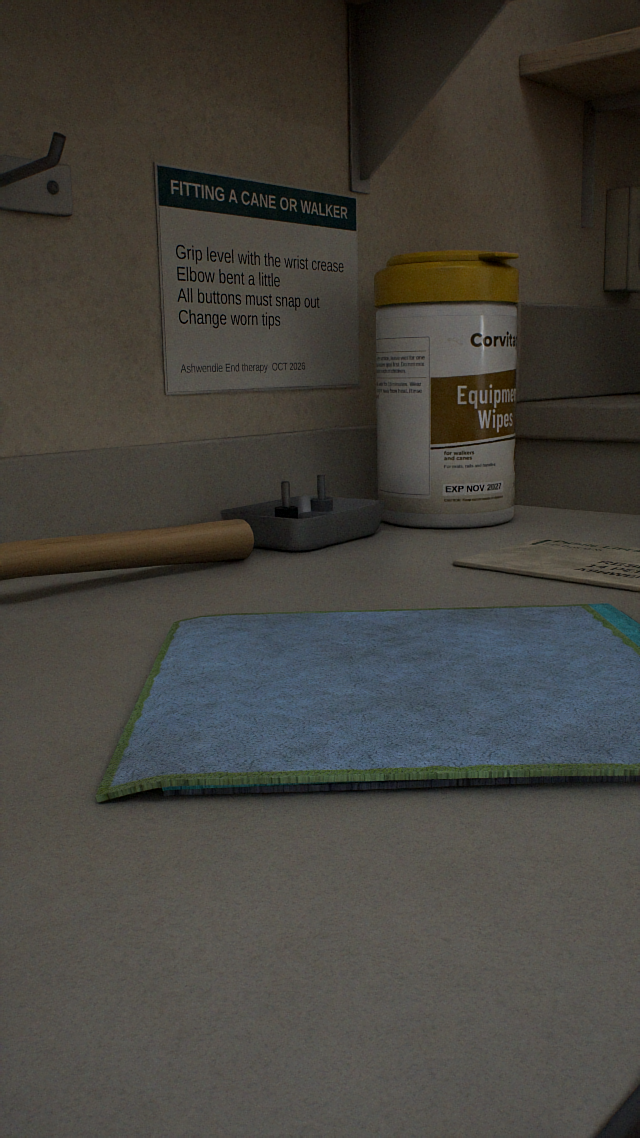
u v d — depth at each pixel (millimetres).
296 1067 181
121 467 677
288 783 297
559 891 240
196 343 733
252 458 768
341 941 221
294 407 819
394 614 475
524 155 1033
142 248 690
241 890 243
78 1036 191
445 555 659
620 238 1166
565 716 335
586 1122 167
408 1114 169
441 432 746
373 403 894
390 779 294
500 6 738
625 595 538
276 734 324
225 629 454
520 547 661
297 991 203
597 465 1005
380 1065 181
